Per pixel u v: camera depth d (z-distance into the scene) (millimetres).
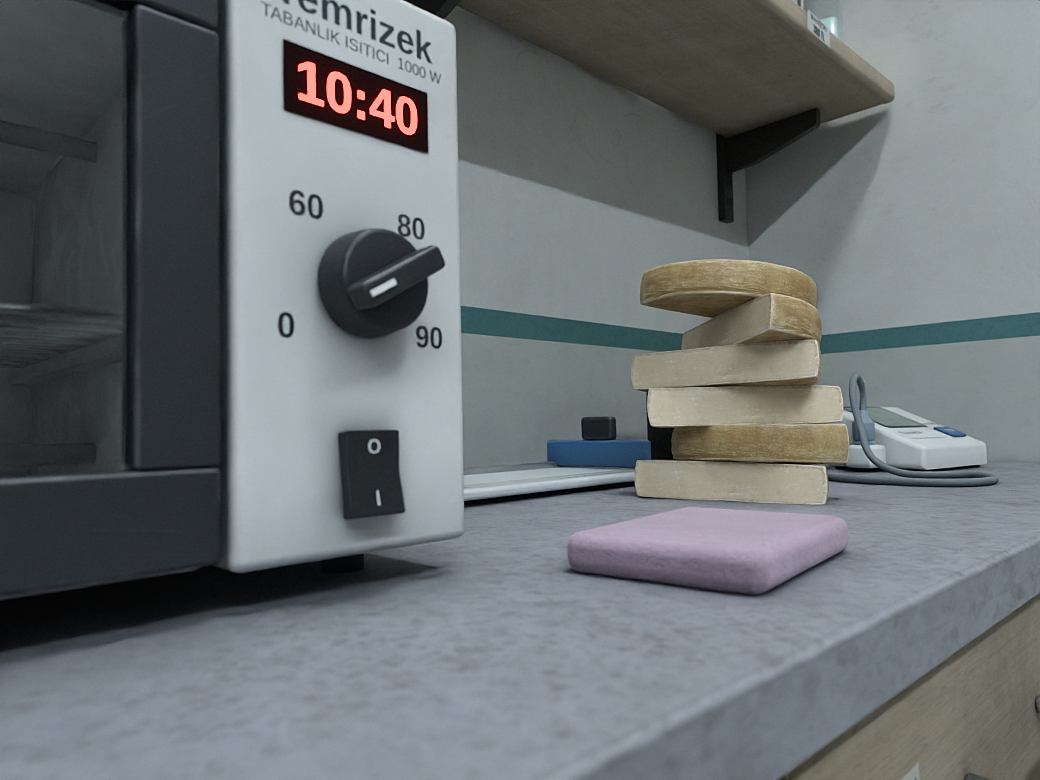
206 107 227
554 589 258
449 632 207
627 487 660
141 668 182
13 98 320
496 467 712
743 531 280
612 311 971
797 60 924
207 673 177
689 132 1122
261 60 240
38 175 414
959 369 1000
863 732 252
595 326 945
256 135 237
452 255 292
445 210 290
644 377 568
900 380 1054
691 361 548
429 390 280
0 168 402
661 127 1071
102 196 338
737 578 243
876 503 503
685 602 236
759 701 167
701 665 175
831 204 1131
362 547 257
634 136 1024
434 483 280
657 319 1041
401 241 254
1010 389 958
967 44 1003
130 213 214
